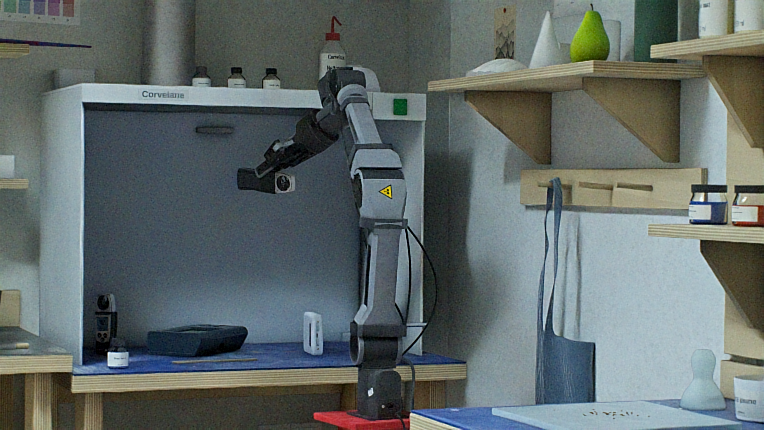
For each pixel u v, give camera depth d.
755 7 2.534
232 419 3.923
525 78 2.984
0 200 3.722
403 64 4.060
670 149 2.917
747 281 2.649
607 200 3.130
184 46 3.734
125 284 3.705
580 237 3.260
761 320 2.660
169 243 3.738
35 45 3.612
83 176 3.325
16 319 3.720
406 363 3.430
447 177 3.848
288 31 3.954
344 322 3.890
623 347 3.105
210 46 3.887
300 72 3.966
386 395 3.003
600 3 3.190
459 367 3.470
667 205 2.934
